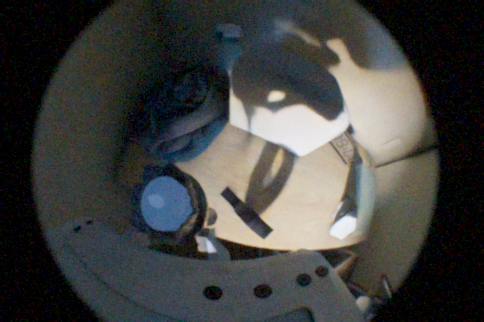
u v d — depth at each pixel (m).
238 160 0.268
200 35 0.174
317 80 0.108
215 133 0.252
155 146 0.181
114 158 0.223
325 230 0.237
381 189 0.262
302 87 0.109
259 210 0.246
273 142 0.259
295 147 0.229
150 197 0.050
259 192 0.255
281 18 0.083
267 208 0.248
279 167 0.271
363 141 0.305
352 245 0.329
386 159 0.238
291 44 0.153
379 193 0.272
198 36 0.178
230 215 0.240
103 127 0.148
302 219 0.244
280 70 0.107
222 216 0.239
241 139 0.280
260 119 0.202
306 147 0.208
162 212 0.058
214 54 0.254
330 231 0.229
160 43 0.163
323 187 0.266
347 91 0.185
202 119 0.200
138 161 0.251
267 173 0.266
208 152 0.268
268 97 0.145
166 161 0.257
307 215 0.247
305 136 0.181
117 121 0.195
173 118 0.180
